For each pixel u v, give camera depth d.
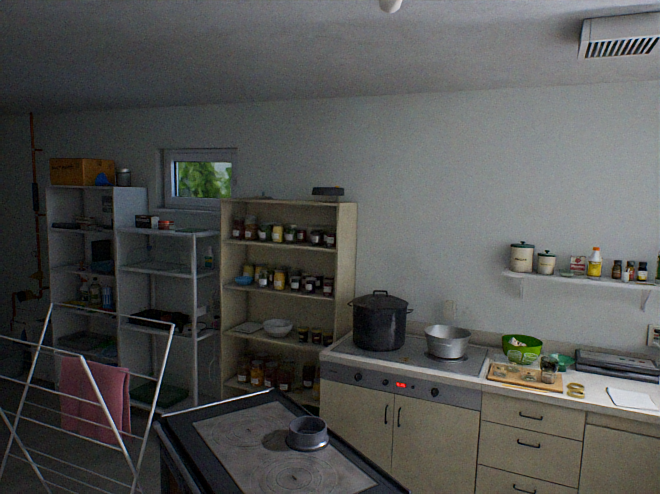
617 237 2.586
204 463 1.686
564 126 2.631
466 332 2.735
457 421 2.445
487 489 2.420
